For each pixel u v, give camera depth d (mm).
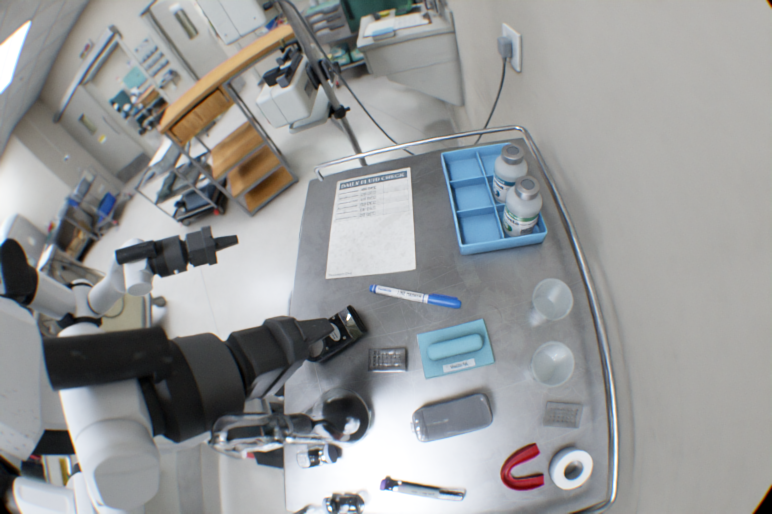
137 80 4549
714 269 104
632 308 235
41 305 263
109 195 3044
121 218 3237
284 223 1849
